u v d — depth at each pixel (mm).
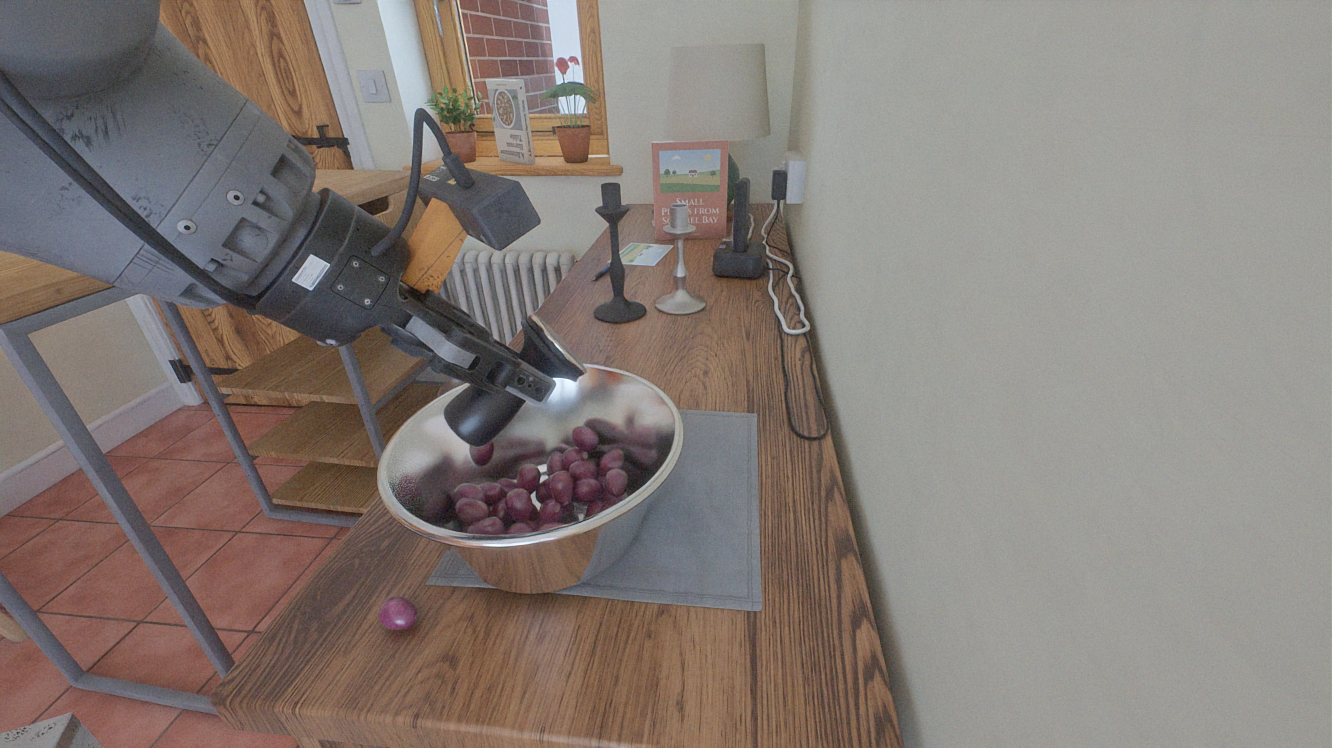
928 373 374
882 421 483
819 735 349
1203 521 156
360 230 289
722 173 1248
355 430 1767
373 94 1714
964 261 322
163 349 2300
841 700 367
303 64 1709
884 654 458
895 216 468
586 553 403
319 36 1649
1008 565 261
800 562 465
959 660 312
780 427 635
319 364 1692
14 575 1638
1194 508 159
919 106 418
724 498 533
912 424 403
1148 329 179
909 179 434
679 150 1227
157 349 2301
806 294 1048
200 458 2096
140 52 201
